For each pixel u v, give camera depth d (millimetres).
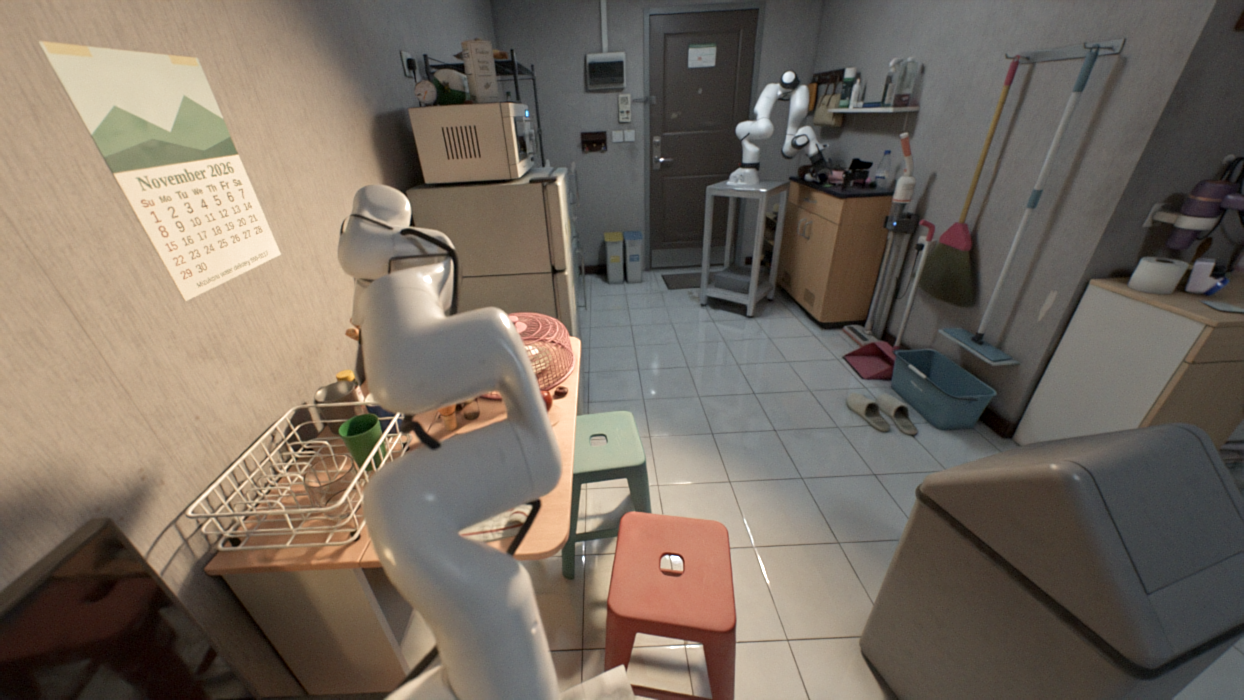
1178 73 1287
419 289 457
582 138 3552
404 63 1653
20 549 526
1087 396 1596
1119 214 1474
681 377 2483
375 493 348
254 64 930
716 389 2361
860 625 1270
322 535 786
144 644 497
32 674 402
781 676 1167
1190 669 735
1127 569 644
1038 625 750
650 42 3314
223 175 838
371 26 1436
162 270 713
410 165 1678
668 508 1676
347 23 1295
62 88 592
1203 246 1431
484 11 2987
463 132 1487
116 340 641
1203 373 1330
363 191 594
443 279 519
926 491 918
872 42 2681
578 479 1275
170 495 707
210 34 827
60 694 421
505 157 1526
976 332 1956
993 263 1930
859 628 1263
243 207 881
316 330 1084
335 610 822
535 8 3204
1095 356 1563
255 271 904
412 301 430
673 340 2883
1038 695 770
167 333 716
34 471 543
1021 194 1785
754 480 1778
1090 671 688
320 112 1145
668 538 1060
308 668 915
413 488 353
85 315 605
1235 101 1319
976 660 874
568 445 967
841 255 2663
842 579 1394
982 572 830
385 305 422
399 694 355
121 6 672
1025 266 1785
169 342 719
